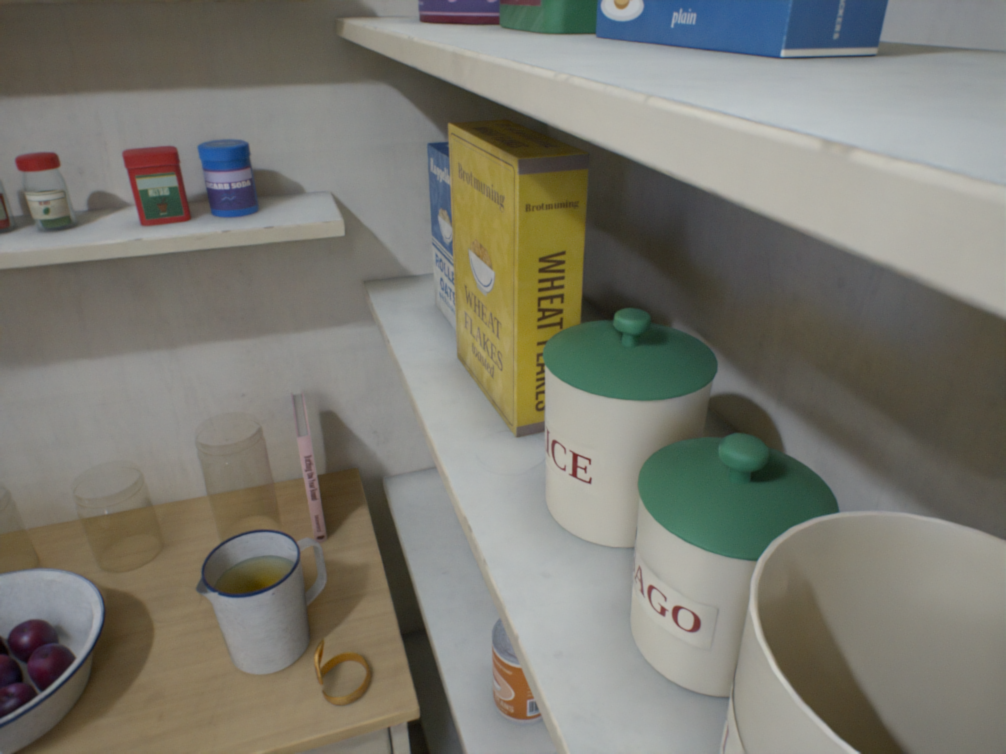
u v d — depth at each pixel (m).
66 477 1.073
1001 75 0.273
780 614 0.348
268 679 0.849
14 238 0.806
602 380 0.500
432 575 1.044
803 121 0.170
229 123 0.926
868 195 0.141
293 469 1.195
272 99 0.929
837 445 0.584
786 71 0.280
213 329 1.043
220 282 1.015
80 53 0.839
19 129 0.854
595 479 0.531
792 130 0.162
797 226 0.163
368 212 1.038
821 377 0.590
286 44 0.905
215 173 0.853
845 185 0.147
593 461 0.523
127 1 0.814
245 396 1.107
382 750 0.850
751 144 0.173
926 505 0.507
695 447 0.458
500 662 0.795
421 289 1.047
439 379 0.804
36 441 1.033
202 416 1.099
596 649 0.474
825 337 0.578
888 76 0.266
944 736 0.365
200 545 1.055
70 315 0.970
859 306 0.538
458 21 0.689
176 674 0.855
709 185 0.192
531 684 0.464
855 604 0.359
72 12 0.819
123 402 1.049
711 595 0.400
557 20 0.518
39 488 1.067
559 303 0.645
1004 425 0.440
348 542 1.062
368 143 0.994
